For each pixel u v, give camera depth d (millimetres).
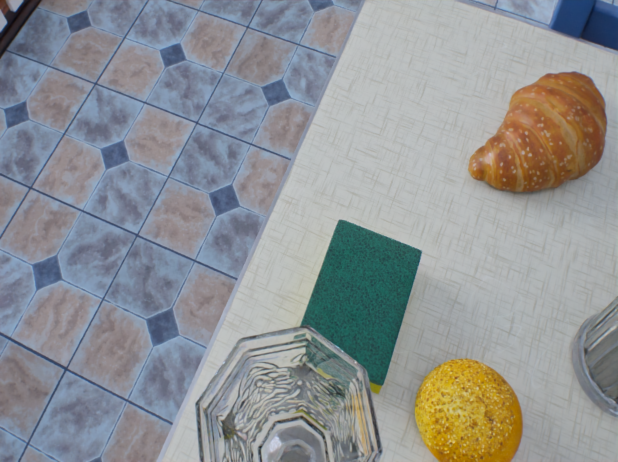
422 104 553
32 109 1519
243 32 1591
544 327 464
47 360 1252
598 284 476
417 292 480
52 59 1583
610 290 474
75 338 1269
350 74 571
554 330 463
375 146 537
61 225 1380
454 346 461
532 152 485
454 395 411
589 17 633
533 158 485
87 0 1664
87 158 1451
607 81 556
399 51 580
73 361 1248
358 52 581
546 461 424
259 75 1531
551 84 501
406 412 443
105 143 1466
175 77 1540
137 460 1163
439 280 483
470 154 530
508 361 455
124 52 1581
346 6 1612
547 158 483
